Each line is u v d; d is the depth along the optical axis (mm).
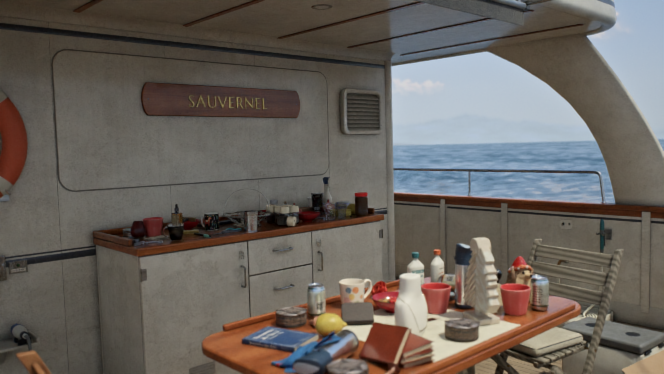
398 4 3096
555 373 2438
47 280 3045
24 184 2954
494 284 1961
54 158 3047
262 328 2023
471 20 3542
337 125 4396
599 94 4155
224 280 3124
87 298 3188
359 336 1909
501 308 2194
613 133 4208
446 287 2185
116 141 3260
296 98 4093
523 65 4453
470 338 1822
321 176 4306
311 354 1564
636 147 4134
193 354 3013
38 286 3016
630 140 4144
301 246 3476
